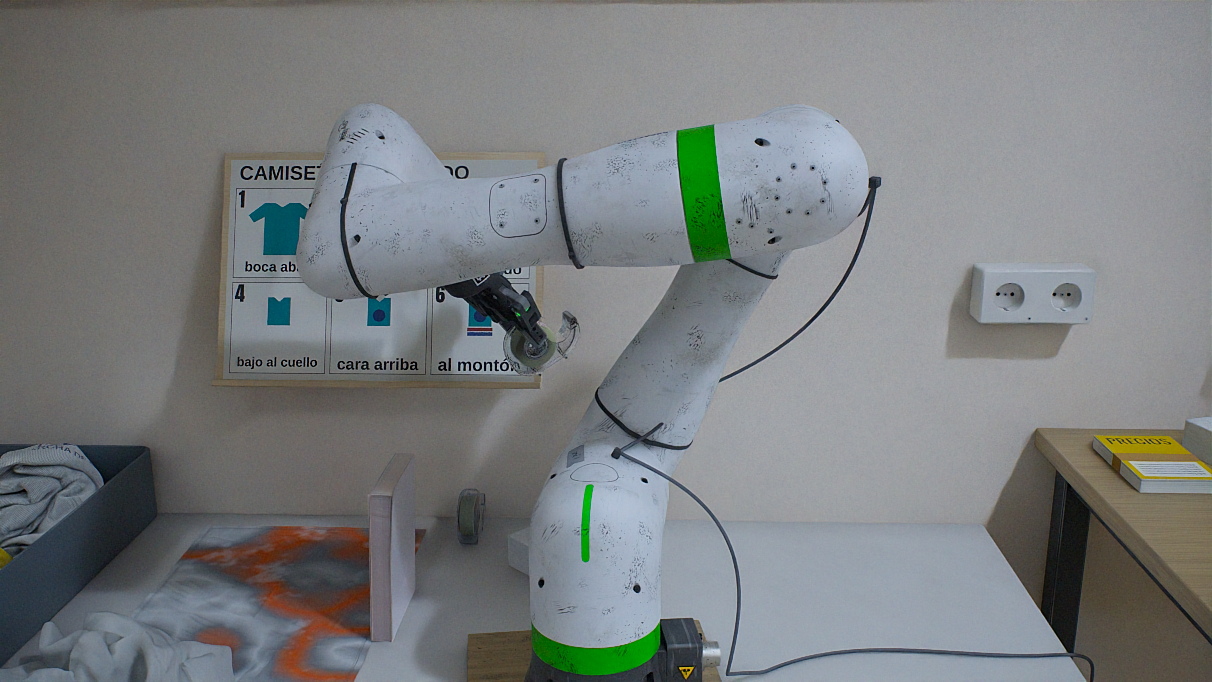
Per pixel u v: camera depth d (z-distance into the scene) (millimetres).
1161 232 1476
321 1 1449
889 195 1480
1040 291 1458
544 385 1576
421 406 1593
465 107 1477
